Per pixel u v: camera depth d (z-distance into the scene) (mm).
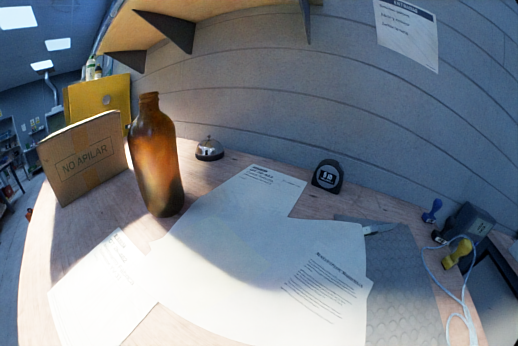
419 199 252
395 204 272
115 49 313
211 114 492
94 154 237
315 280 145
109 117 251
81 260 93
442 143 157
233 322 100
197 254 177
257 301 126
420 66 124
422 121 187
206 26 345
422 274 83
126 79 592
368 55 206
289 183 346
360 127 306
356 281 127
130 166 367
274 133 426
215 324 95
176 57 449
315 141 382
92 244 129
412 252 131
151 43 423
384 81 215
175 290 123
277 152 445
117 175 318
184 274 147
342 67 261
